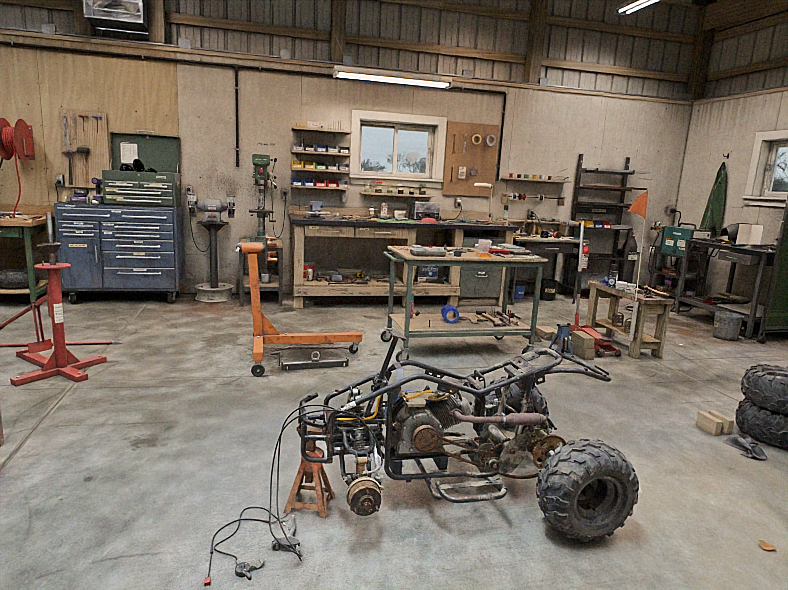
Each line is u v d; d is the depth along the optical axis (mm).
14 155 4738
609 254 6784
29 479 2231
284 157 5620
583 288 6542
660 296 4299
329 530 2010
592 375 2169
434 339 4522
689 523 2170
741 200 5968
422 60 5925
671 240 6418
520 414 2114
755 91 5794
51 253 3210
